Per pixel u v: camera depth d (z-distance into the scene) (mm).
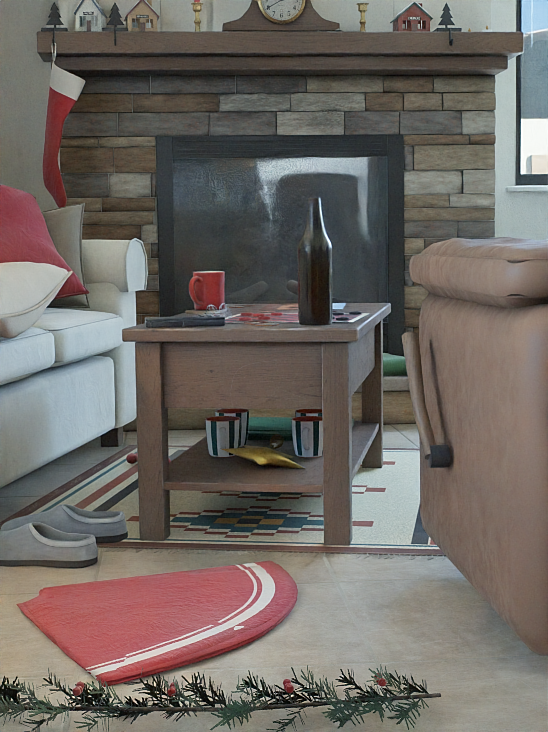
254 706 1654
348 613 2184
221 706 1629
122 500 3141
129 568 2505
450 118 4694
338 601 2257
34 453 3145
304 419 3025
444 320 2210
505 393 1818
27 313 2891
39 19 4941
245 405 2665
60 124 4290
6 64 4947
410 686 1739
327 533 2647
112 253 3826
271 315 2997
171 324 2677
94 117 4578
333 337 2581
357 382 2990
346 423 2617
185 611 2172
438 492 2282
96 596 2272
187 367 2677
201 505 3068
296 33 4422
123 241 3890
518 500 1768
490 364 1895
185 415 4319
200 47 4398
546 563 1740
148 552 2632
